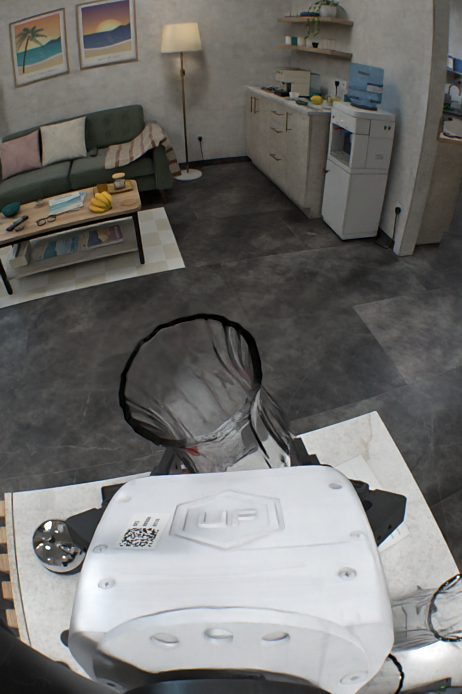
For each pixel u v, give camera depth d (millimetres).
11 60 2326
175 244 2614
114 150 2956
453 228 2896
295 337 1979
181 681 53
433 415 1603
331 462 531
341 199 2457
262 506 132
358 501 129
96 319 2105
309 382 1773
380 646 70
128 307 2168
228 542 109
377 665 71
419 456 1461
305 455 201
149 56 2758
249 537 111
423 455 1462
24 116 2792
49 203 2273
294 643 64
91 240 2426
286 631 64
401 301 2176
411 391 1709
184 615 67
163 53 2770
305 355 1891
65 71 2615
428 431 1545
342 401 1690
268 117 2906
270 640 68
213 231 2739
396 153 2207
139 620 68
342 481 144
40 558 390
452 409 1617
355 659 65
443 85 1623
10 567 403
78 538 151
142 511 133
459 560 1096
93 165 2716
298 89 2607
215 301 2187
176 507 135
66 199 2290
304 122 2362
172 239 2663
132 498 145
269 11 2621
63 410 1674
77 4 2127
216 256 2506
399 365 1826
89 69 2684
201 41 2760
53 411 1669
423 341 1939
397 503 152
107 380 1800
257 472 160
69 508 481
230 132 3538
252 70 3088
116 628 70
